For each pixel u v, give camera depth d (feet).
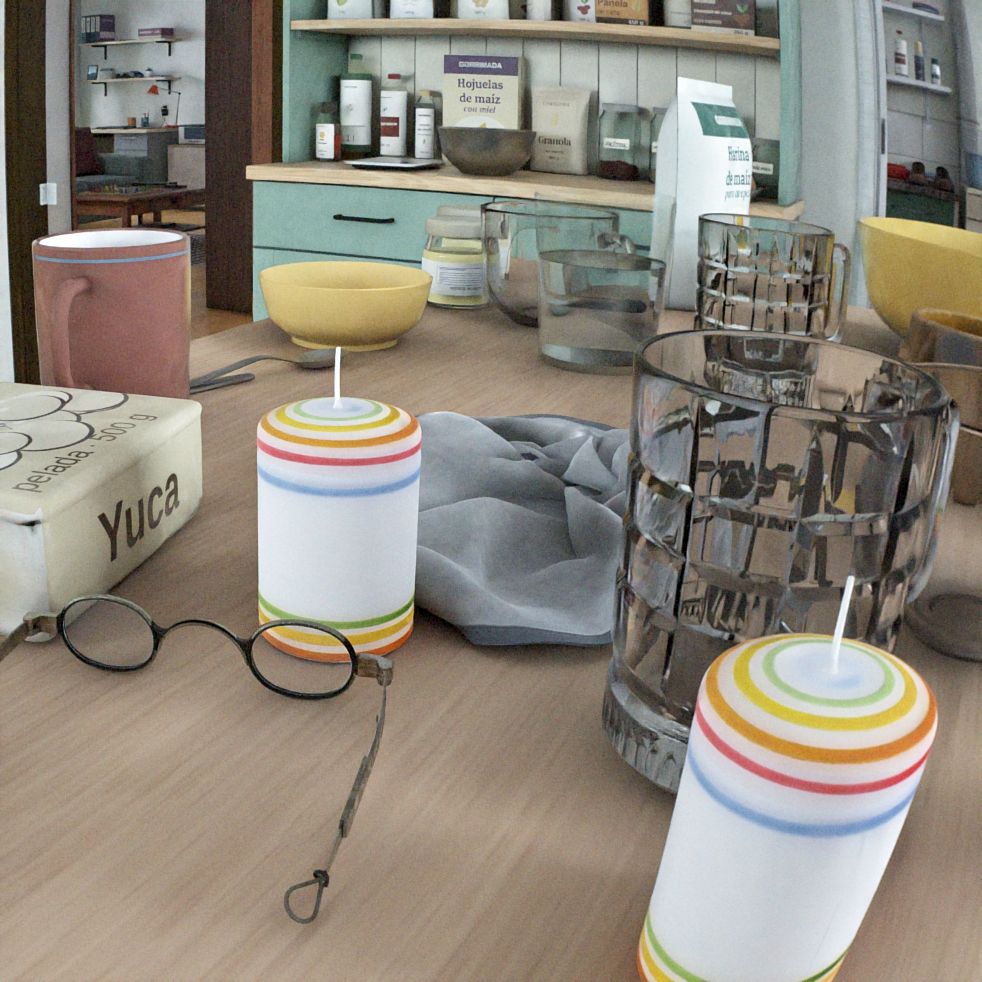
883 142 7.488
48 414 1.383
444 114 8.603
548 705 1.037
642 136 8.052
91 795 0.895
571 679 1.084
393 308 2.368
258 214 8.441
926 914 0.661
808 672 0.594
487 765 0.942
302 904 0.768
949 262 2.161
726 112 2.947
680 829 0.624
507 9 7.771
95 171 27.781
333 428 1.068
